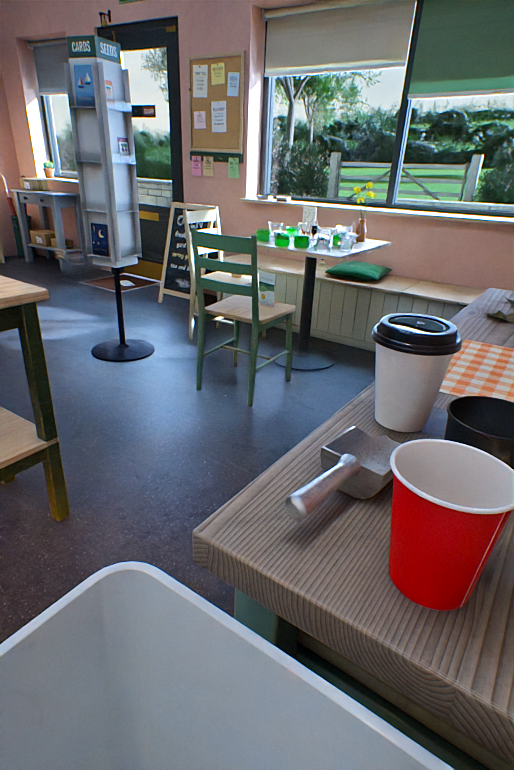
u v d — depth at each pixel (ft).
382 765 0.926
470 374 2.302
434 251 10.645
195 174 13.586
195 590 4.637
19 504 5.678
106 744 1.371
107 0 13.502
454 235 10.312
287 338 8.744
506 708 0.893
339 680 1.452
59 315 12.310
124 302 13.658
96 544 5.136
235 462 6.613
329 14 10.852
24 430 5.171
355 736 0.947
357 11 10.518
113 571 1.222
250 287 7.345
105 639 1.267
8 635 4.165
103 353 9.920
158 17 12.750
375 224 11.196
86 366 9.424
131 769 1.476
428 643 1.001
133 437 7.105
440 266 10.675
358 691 1.422
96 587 1.198
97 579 1.197
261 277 8.441
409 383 1.669
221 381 9.029
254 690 1.096
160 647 1.283
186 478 6.241
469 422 1.682
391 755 0.906
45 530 5.303
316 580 1.134
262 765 1.155
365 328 10.632
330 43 11.009
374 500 1.412
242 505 1.368
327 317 11.093
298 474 1.514
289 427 7.549
